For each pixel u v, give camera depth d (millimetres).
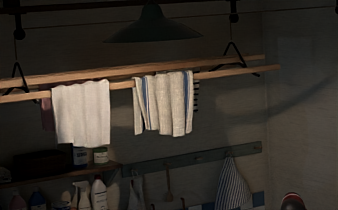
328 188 4849
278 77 5149
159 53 4843
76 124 3455
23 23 4384
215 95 5080
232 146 5157
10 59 4363
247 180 5267
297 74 4977
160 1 3817
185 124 3744
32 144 4469
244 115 5211
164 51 4860
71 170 4407
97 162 4512
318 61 4790
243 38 5156
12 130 4402
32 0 4400
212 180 5122
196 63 3913
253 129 5258
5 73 4355
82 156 4453
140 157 4834
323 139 4835
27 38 4403
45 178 4274
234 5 4075
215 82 5072
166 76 3671
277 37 5108
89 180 4670
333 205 4827
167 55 4874
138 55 4770
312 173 4965
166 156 4929
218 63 3980
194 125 5017
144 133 4835
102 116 3526
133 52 4751
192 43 4959
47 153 4476
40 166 4276
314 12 4768
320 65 4778
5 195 4412
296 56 4965
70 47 4540
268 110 5286
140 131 3666
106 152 4524
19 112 4414
